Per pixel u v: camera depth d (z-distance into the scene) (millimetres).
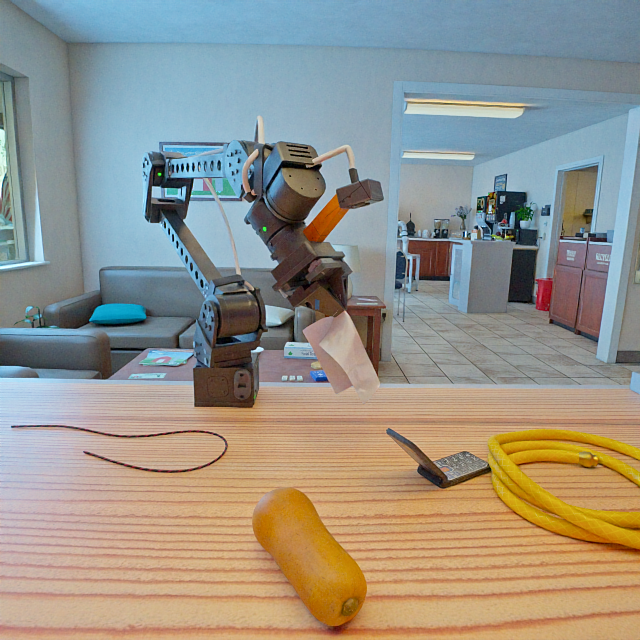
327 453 599
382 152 3633
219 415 710
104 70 3449
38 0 2707
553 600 360
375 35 3238
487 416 725
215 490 509
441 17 2914
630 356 4043
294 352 2404
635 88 3567
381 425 687
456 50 3469
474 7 2757
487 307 6318
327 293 549
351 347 559
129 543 419
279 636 326
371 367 581
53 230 3314
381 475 548
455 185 10121
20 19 2814
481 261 6162
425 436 653
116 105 3506
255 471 551
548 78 3539
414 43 3362
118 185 3634
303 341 3069
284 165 514
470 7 2760
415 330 5190
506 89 3540
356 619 342
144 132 3555
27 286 3011
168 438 630
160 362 2258
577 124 5733
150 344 3043
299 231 557
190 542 423
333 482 531
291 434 651
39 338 2282
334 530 446
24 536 421
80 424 664
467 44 3343
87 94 3482
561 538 436
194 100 3515
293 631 331
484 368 3833
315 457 588
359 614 347
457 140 7138
